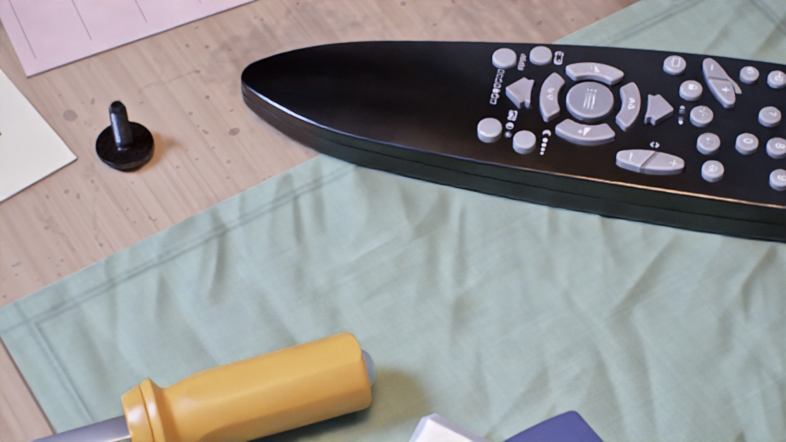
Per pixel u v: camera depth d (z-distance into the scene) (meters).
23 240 0.598
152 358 0.568
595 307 0.576
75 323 0.577
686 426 0.550
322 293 0.582
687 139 0.590
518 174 0.591
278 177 0.611
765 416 0.551
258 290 0.583
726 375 0.560
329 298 0.581
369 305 0.579
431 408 0.555
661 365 0.563
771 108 0.595
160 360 0.568
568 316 0.575
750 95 0.602
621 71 0.609
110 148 0.615
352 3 0.659
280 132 0.618
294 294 0.582
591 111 0.594
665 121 0.594
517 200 0.603
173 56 0.646
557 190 0.592
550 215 0.599
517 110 0.598
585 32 0.647
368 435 0.550
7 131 0.625
